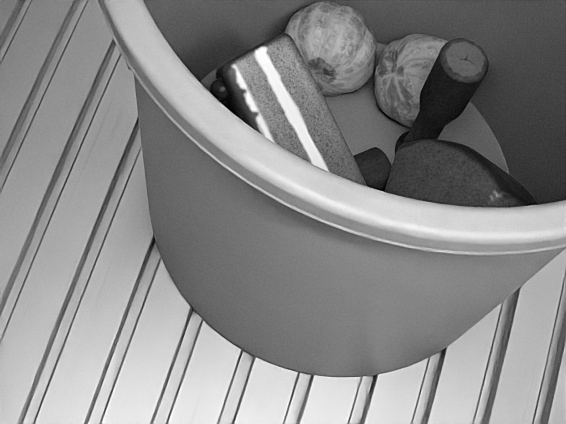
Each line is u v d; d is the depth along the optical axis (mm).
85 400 665
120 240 709
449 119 665
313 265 478
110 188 723
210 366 683
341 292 502
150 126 507
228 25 722
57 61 769
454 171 652
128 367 677
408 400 688
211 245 539
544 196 684
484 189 622
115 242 708
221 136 381
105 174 726
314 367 663
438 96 643
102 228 724
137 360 679
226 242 516
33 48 758
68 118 739
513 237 378
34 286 690
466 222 378
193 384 677
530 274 528
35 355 673
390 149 750
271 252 487
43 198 715
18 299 686
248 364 698
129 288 697
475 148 760
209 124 382
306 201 378
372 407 684
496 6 682
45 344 676
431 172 671
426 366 698
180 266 638
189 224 545
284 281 516
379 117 759
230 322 643
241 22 730
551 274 733
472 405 691
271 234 466
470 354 704
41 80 759
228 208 473
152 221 682
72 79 751
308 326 574
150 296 697
